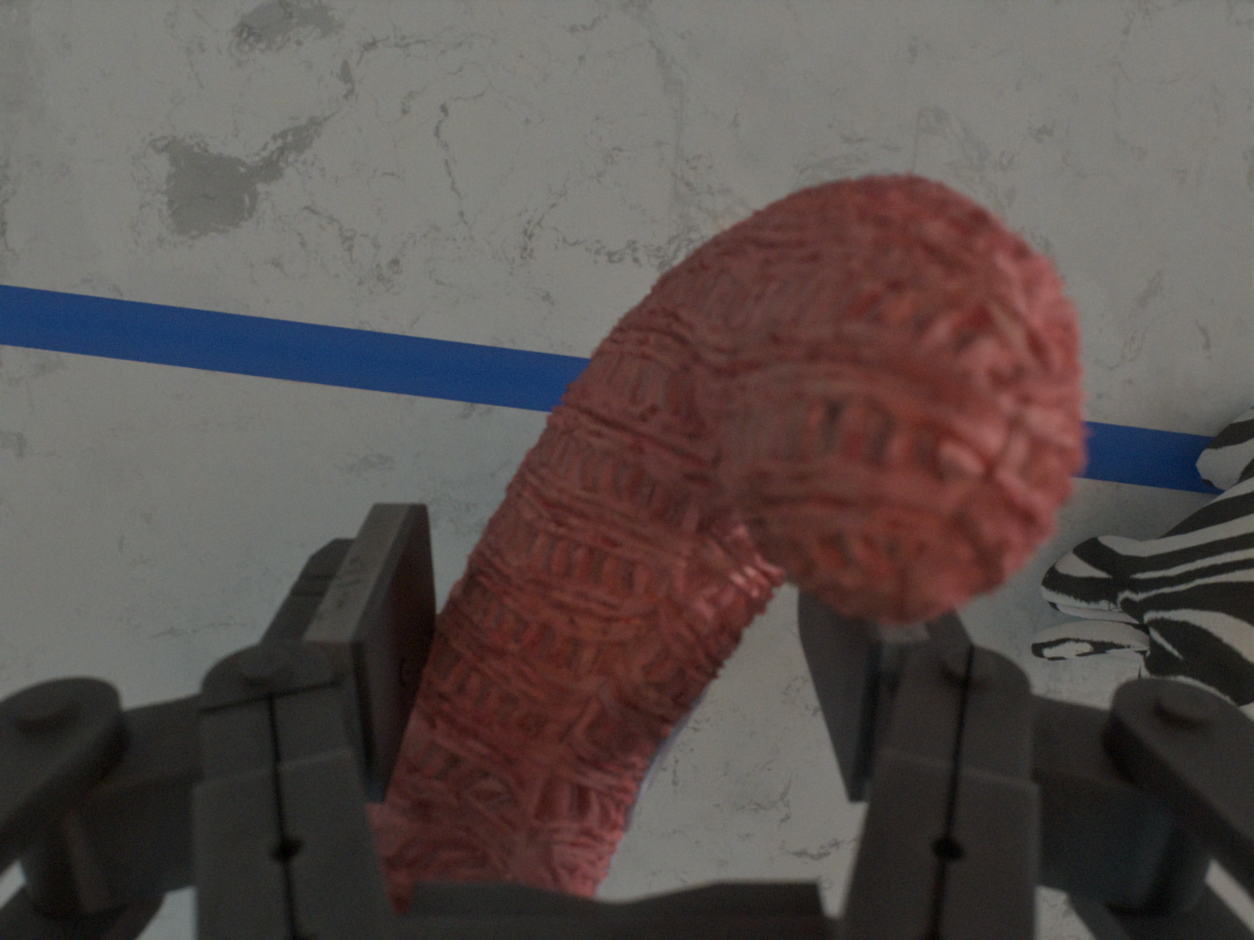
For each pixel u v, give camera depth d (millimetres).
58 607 347
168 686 351
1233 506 292
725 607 118
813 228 83
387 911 64
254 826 71
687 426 106
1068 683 358
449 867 109
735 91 335
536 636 121
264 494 345
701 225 339
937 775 77
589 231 339
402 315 340
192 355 339
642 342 117
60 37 328
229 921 64
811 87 335
